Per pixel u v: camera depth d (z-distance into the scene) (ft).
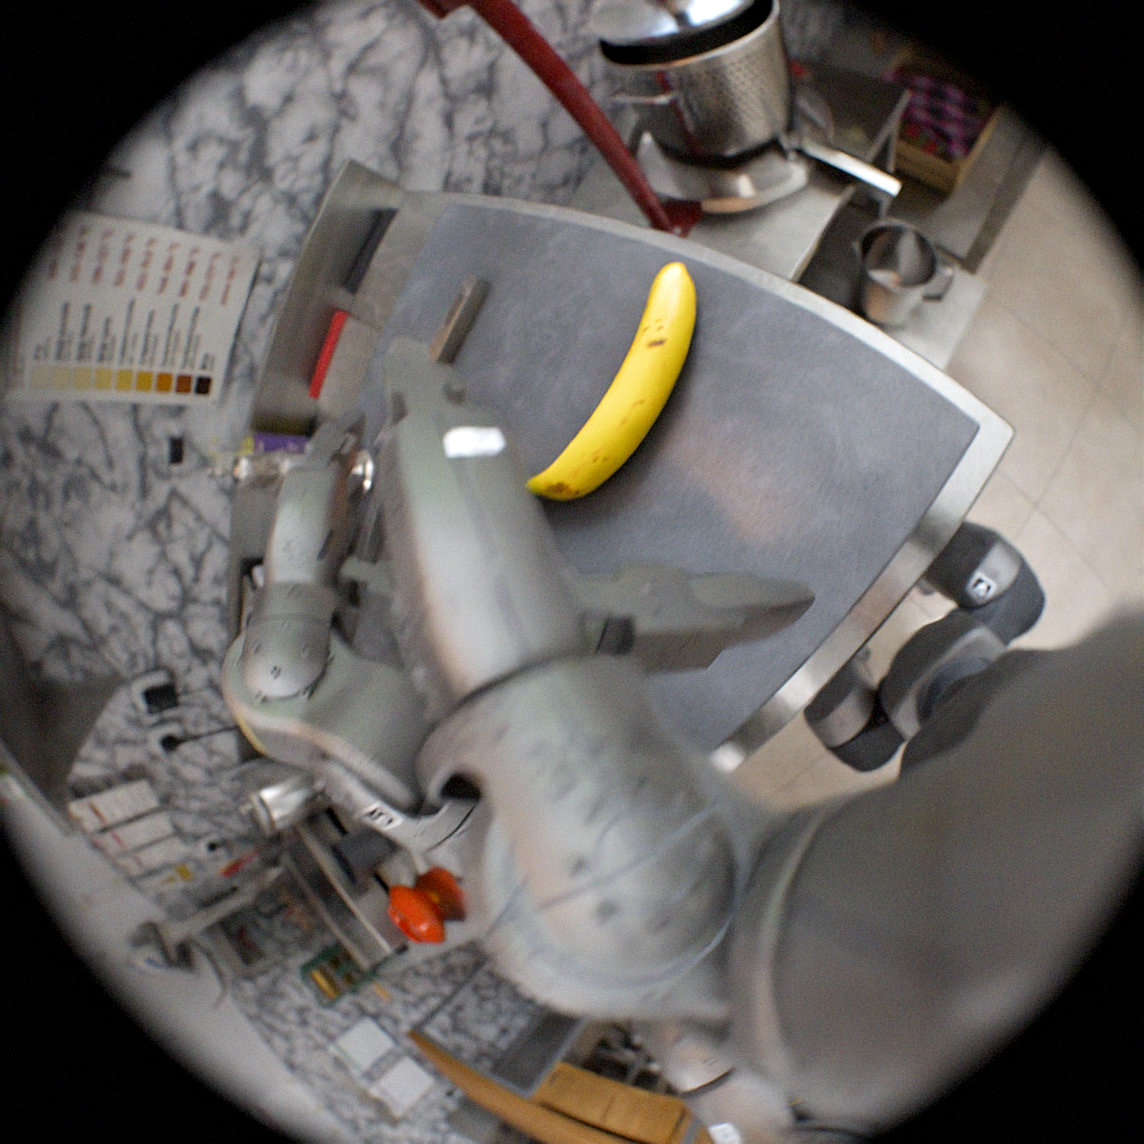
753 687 0.700
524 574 0.283
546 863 0.175
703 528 0.713
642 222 1.616
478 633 0.259
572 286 0.769
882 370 0.518
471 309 0.892
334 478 0.628
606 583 0.373
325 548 0.567
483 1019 4.796
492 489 0.296
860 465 0.564
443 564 0.263
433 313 0.984
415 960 2.173
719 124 0.967
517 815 0.191
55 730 0.913
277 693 0.396
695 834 0.190
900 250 1.565
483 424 0.338
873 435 0.545
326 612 0.502
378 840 1.787
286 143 0.762
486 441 0.322
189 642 1.789
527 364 0.851
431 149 1.160
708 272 0.629
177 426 1.180
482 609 0.264
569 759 0.205
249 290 1.089
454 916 1.633
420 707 0.460
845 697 1.278
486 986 5.413
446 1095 3.210
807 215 1.243
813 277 2.081
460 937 1.666
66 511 0.883
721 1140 0.209
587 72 1.191
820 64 0.917
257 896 2.900
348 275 1.284
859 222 1.816
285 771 1.789
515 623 0.268
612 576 0.816
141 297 0.741
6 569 0.682
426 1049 2.386
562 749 0.209
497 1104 1.944
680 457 0.716
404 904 1.584
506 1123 2.382
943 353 1.761
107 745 1.460
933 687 0.912
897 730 1.109
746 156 1.126
